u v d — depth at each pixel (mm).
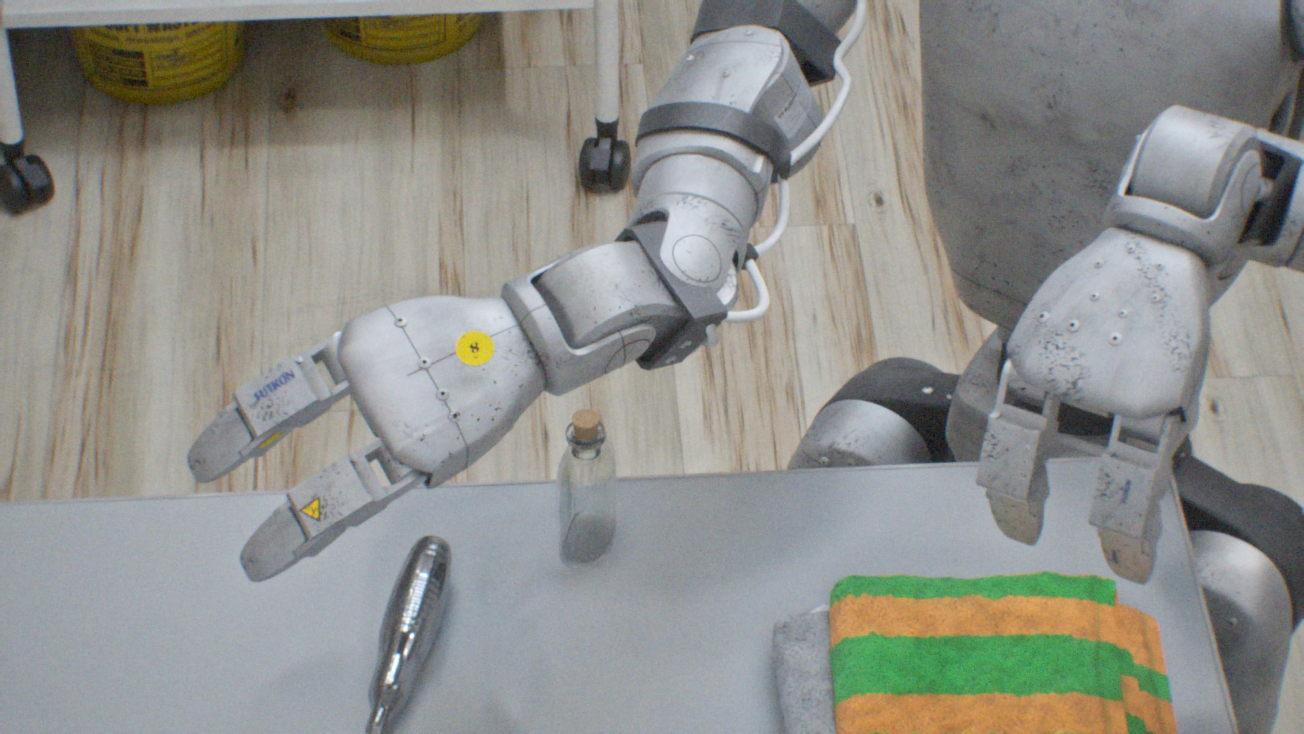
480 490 1812
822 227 3288
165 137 3390
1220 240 1515
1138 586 1760
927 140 1872
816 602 1751
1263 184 1544
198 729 1685
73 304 3201
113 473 3031
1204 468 2012
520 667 1717
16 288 3218
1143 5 1727
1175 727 1673
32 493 3012
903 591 1692
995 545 1782
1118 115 1760
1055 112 1777
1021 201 1840
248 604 1749
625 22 3535
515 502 1805
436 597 1719
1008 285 1894
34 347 3156
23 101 3433
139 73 3392
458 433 1554
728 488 1814
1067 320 1511
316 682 1709
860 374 2103
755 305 3202
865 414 2061
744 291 3217
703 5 1749
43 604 1749
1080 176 1803
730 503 1805
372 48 3460
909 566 1771
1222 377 3129
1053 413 1526
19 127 3259
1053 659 1658
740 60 1690
